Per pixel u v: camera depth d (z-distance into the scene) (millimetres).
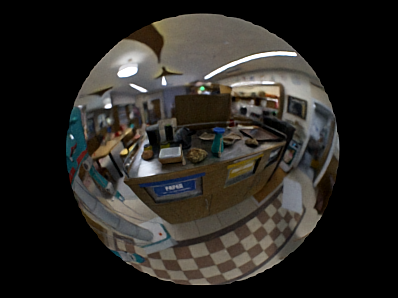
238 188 707
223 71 2778
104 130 3837
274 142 671
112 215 204
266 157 632
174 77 3485
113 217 201
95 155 838
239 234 674
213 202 681
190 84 5705
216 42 795
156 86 4598
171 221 693
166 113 6965
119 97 2763
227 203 833
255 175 715
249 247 450
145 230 453
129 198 1024
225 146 591
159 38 387
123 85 2081
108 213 178
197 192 545
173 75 3136
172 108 6806
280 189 1147
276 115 1725
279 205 872
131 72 1026
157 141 615
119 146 2825
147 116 3624
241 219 871
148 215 872
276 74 1249
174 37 518
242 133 833
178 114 777
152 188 410
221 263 313
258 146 594
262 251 302
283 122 886
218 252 481
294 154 1204
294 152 1202
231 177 598
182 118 810
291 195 919
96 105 1849
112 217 192
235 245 537
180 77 3643
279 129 970
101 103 2242
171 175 371
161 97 6085
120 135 1682
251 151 532
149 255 289
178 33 408
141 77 2216
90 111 1615
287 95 1299
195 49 1137
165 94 6075
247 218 864
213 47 1028
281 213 725
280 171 1570
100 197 704
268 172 870
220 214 987
